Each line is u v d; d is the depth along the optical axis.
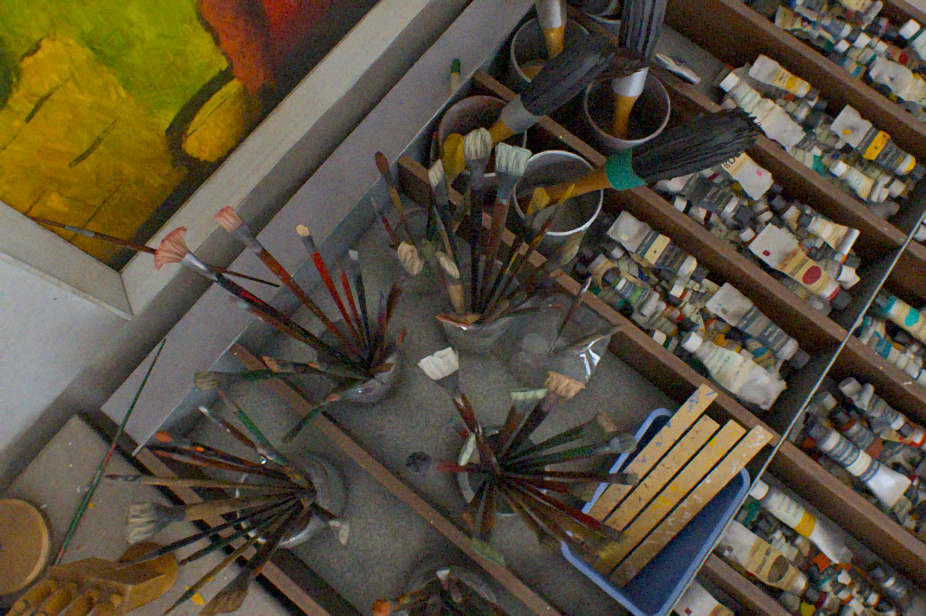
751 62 0.880
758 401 0.721
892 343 0.796
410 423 0.789
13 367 0.684
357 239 0.843
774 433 0.696
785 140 0.799
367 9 0.763
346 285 0.589
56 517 0.731
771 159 0.787
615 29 0.837
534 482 0.638
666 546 0.725
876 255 0.794
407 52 0.987
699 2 0.860
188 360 0.812
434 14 0.980
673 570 0.673
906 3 0.835
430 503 0.704
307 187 0.871
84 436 0.754
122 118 0.545
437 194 0.520
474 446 0.468
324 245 0.759
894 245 0.760
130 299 0.697
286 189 0.947
